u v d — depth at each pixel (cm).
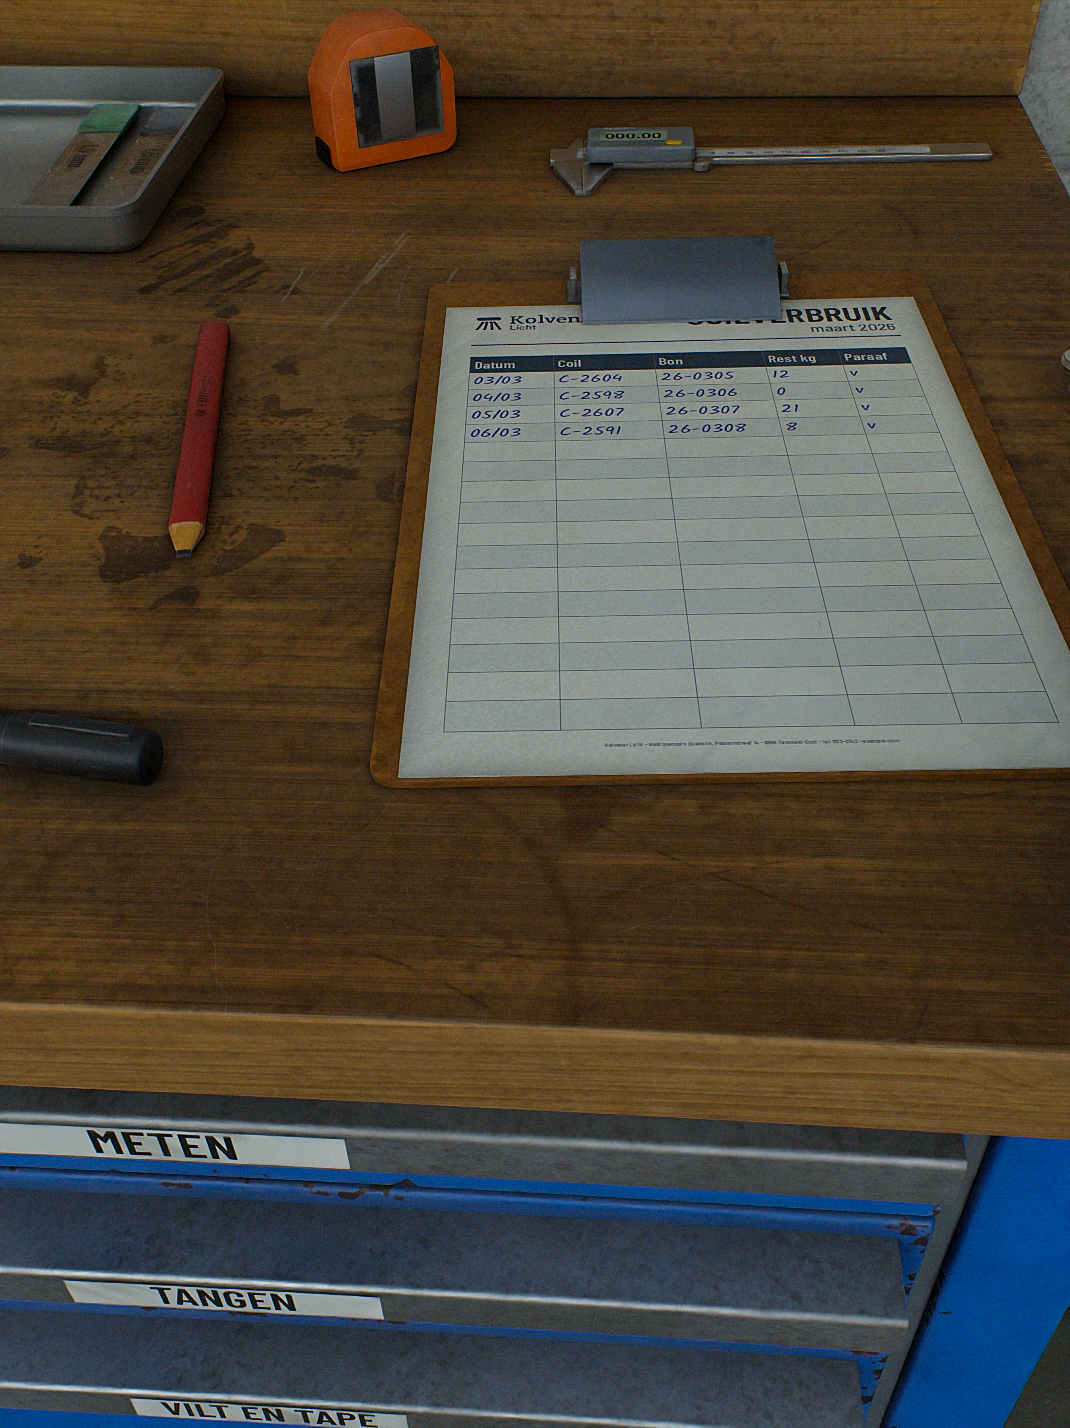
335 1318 55.2
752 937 35.7
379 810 39.4
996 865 37.3
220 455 53.6
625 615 45.1
